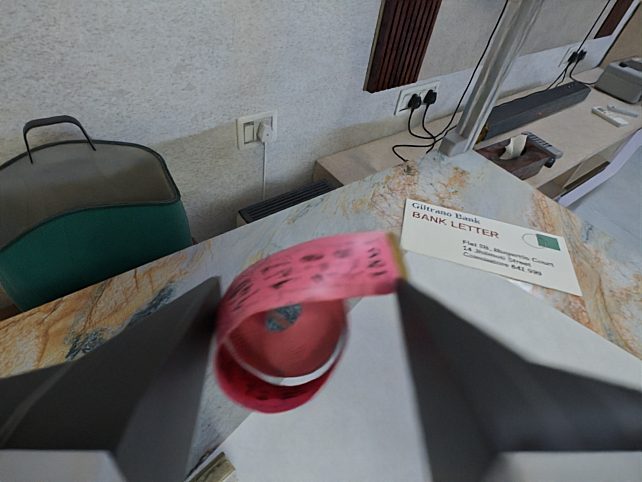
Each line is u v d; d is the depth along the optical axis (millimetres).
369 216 469
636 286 431
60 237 509
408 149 1177
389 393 314
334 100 989
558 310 395
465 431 59
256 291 89
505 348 70
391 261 114
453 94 1318
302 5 755
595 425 52
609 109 1562
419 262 422
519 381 61
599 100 1634
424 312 85
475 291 401
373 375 323
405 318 96
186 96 738
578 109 1539
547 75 1683
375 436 289
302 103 929
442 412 69
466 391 59
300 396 95
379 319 364
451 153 579
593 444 50
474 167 574
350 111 1055
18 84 565
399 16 898
